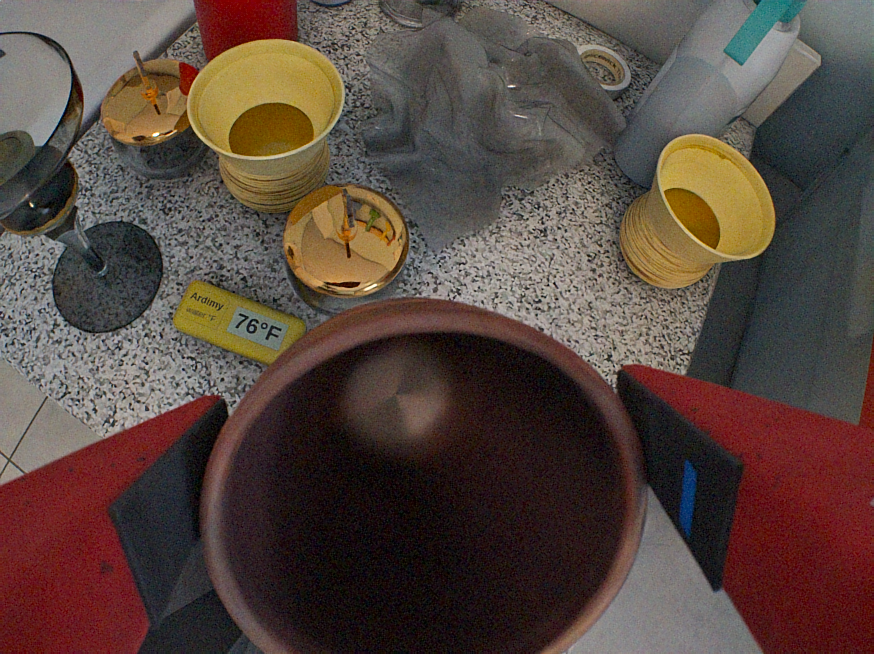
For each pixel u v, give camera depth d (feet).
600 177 1.408
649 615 1.216
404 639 0.390
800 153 1.675
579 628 0.343
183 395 1.090
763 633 0.200
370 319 0.290
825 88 1.424
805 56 1.281
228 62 1.018
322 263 0.978
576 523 0.399
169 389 1.089
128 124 1.010
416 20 1.452
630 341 1.277
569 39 1.558
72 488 0.235
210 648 2.100
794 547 0.183
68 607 0.180
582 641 1.177
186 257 1.178
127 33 1.856
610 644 1.183
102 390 1.065
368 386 0.612
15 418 3.461
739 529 0.226
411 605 0.428
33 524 0.199
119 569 0.224
